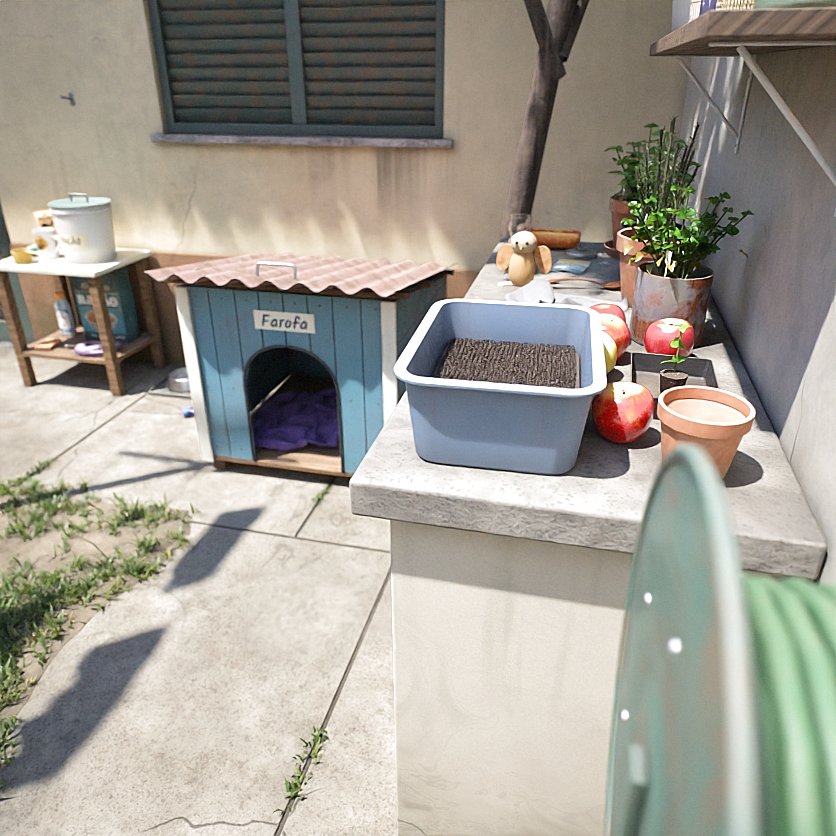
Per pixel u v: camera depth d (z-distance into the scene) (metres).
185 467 2.501
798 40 0.716
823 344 0.792
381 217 2.824
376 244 2.879
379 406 2.185
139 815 1.329
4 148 3.101
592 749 0.948
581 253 1.763
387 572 1.973
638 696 0.412
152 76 2.798
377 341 2.087
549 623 0.870
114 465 2.515
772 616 0.303
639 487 0.796
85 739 1.481
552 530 0.773
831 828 0.246
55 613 1.825
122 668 1.658
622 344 1.105
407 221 2.806
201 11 2.687
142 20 2.711
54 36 2.823
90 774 1.407
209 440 2.394
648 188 1.320
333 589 1.908
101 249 2.900
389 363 2.096
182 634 1.757
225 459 2.430
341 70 2.661
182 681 1.622
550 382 0.905
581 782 0.981
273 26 2.650
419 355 0.878
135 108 2.873
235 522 2.195
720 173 1.557
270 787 1.381
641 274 1.174
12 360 3.435
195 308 2.190
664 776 0.311
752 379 1.088
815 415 0.793
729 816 0.198
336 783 1.387
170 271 2.171
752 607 0.314
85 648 1.715
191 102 2.863
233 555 2.044
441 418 0.805
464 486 0.799
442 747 1.020
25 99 2.974
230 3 2.659
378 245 2.879
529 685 0.924
